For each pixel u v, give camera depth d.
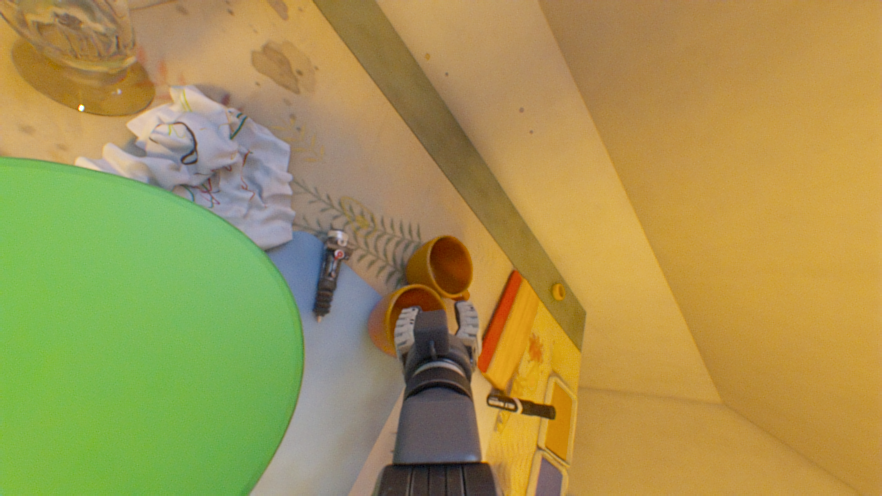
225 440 0.103
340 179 0.380
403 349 0.213
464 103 0.593
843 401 0.513
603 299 0.830
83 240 0.090
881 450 0.523
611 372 1.093
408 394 0.164
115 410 0.087
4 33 0.212
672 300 0.728
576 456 1.104
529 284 0.670
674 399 1.035
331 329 0.328
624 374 1.065
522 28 0.465
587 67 0.447
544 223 0.726
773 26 0.260
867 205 0.296
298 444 0.283
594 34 0.400
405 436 0.129
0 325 0.077
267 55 0.346
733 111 0.332
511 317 0.544
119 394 0.088
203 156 0.246
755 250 0.438
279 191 0.304
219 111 0.263
